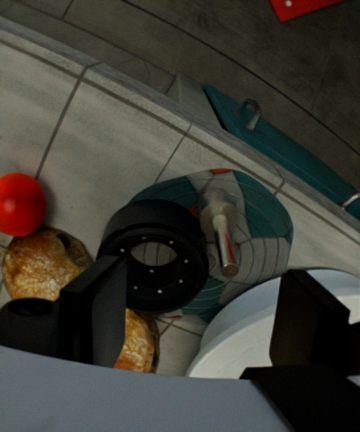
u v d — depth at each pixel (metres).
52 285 0.292
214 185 0.305
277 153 0.534
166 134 0.285
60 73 0.257
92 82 0.262
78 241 0.329
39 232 0.306
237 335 0.291
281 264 0.348
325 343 0.066
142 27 0.926
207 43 0.952
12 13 0.827
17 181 0.268
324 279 0.335
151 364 0.318
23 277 0.287
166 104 0.294
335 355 0.061
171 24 0.923
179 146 0.290
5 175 0.274
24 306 0.067
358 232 0.334
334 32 0.915
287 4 0.862
